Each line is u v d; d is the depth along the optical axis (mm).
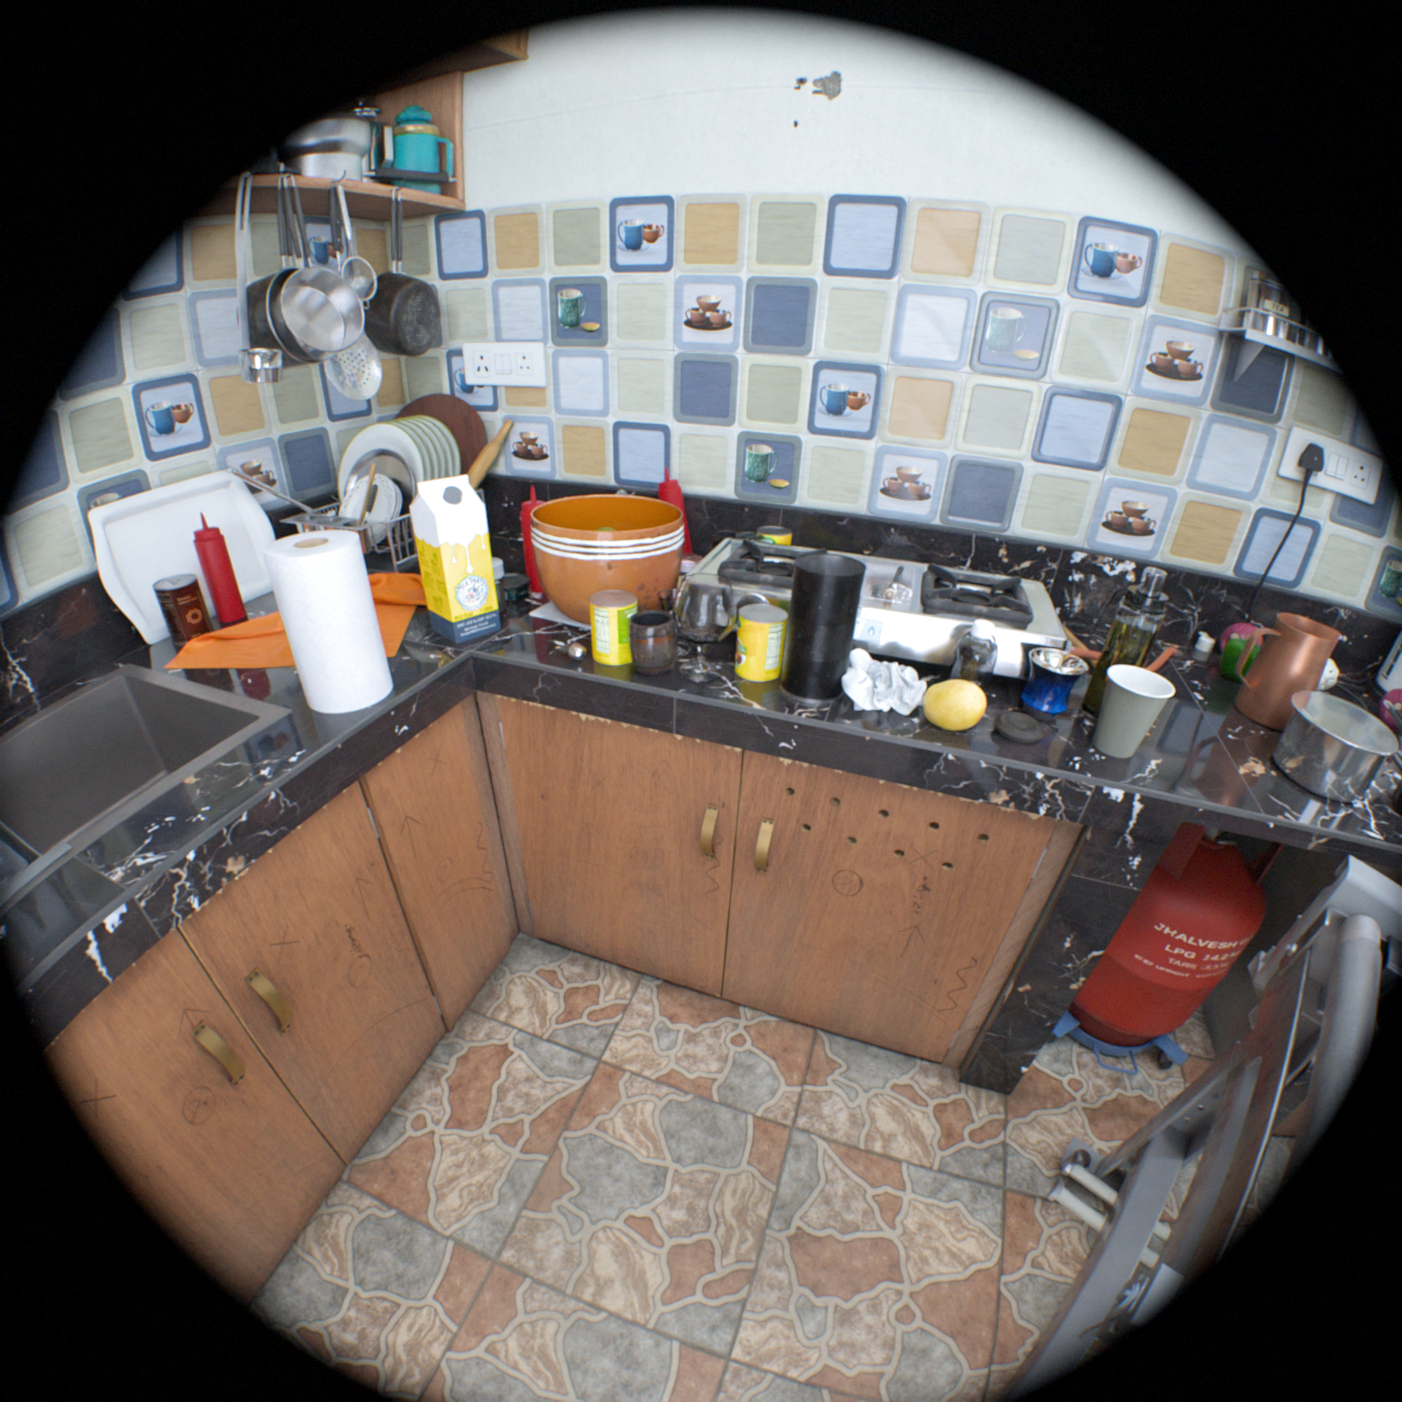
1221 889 1026
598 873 1287
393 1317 841
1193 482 1126
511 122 1166
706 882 1195
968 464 1258
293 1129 884
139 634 1078
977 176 995
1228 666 1089
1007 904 994
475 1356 810
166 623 1024
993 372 1155
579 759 1139
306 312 997
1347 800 777
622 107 1100
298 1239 919
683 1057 1268
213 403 1115
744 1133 1142
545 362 1425
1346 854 736
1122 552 1238
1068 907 934
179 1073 681
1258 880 1032
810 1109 1184
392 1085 1117
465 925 1260
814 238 1133
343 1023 965
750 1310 895
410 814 1034
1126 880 878
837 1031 1300
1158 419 1096
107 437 935
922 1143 1128
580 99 1109
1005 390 1165
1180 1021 1156
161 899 616
